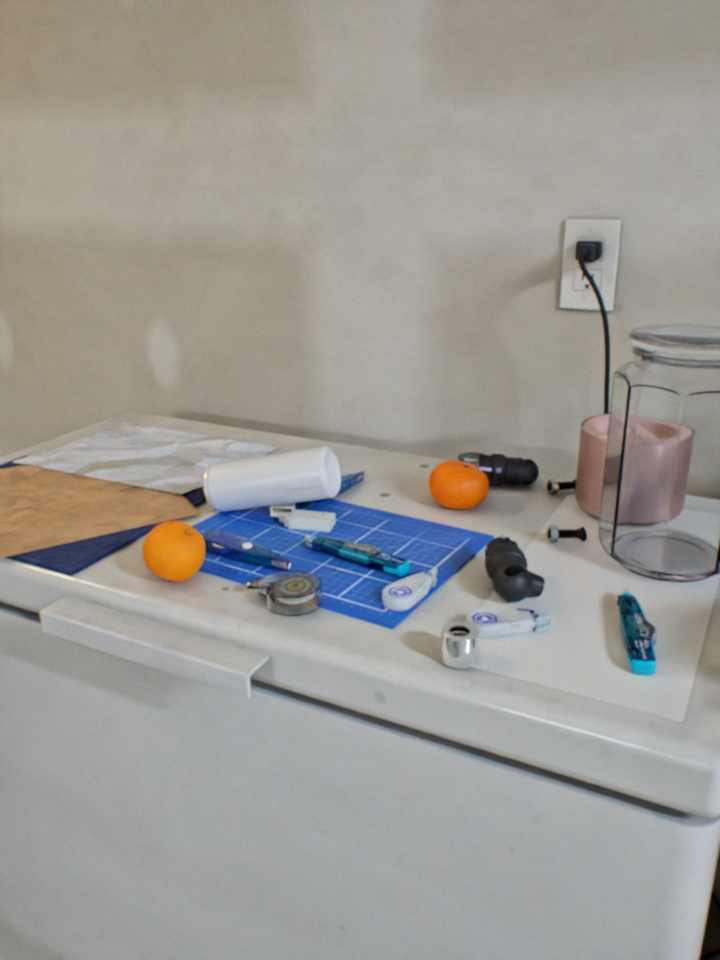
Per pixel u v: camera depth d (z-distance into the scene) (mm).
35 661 895
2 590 874
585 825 633
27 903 1078
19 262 1555
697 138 983
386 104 1140
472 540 886
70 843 982
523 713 623
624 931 648
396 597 748
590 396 1141
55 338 1576
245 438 1235
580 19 999
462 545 875
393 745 697
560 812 640
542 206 1089
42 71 1389
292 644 712
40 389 1641
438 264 1180
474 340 1192
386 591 783
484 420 1225
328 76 1165
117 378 1536
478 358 1198
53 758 940
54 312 1556
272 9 1171
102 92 1348
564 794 632
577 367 1136
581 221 1068
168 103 1298
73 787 941
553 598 769
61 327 1560
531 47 1033
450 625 676
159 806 877
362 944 798
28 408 1675
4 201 1523
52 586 834
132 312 1468
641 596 771
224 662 713
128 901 965
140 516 951
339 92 1165
